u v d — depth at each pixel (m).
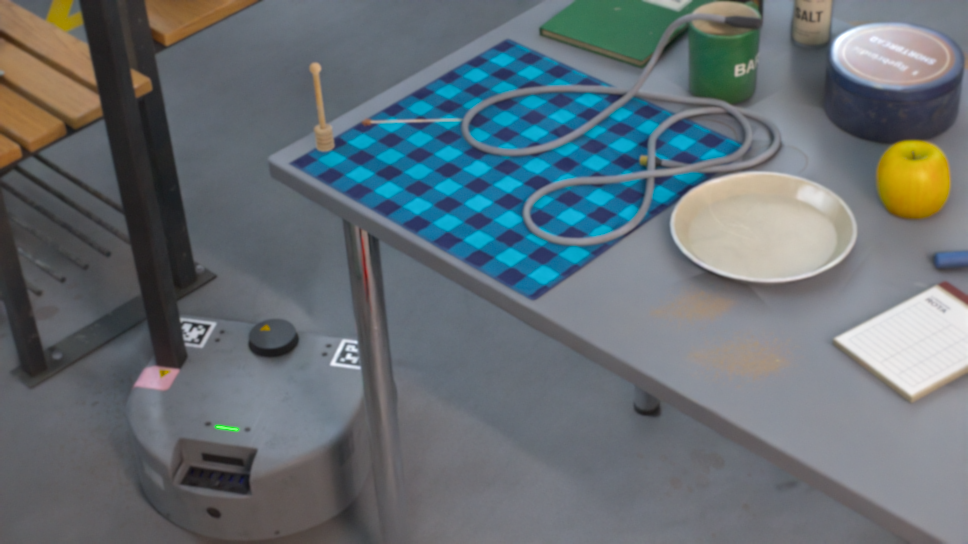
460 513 2.581
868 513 1.550
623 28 2.173
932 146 1.846
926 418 1.617
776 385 1.663
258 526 2.508
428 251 1.858
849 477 1.563
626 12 2.204
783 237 1.837
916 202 1.832
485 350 2.867
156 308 2.554
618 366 1.712
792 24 2.184
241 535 2.519
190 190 3.269
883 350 1.682
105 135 3.432
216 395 2.570
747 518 2.544
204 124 3.445
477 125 2.038
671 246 1.841
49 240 2.945
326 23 3.731
